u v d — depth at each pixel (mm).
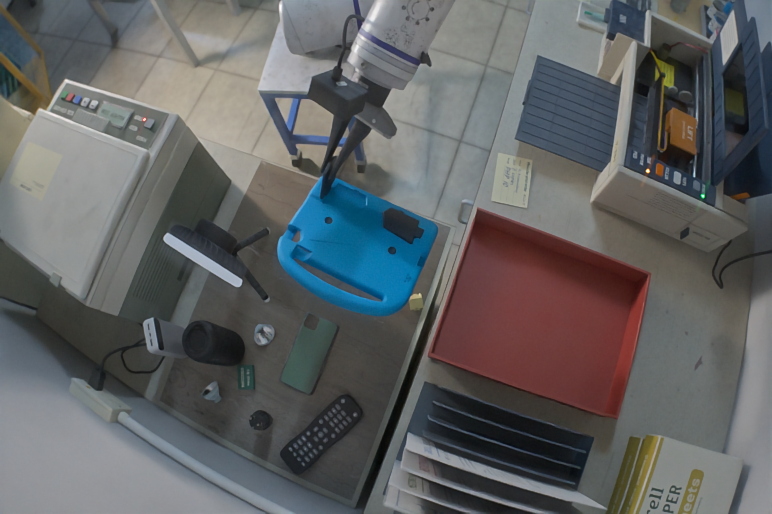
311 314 971
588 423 732
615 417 675
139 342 952
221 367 938
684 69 895
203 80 1937
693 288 797
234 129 1842
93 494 406
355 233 707
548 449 718
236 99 1891
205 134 1842
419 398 756
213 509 557
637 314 745
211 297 988
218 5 2094
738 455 639
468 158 1761
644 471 618
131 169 723
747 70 608
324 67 1312
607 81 898
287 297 983
